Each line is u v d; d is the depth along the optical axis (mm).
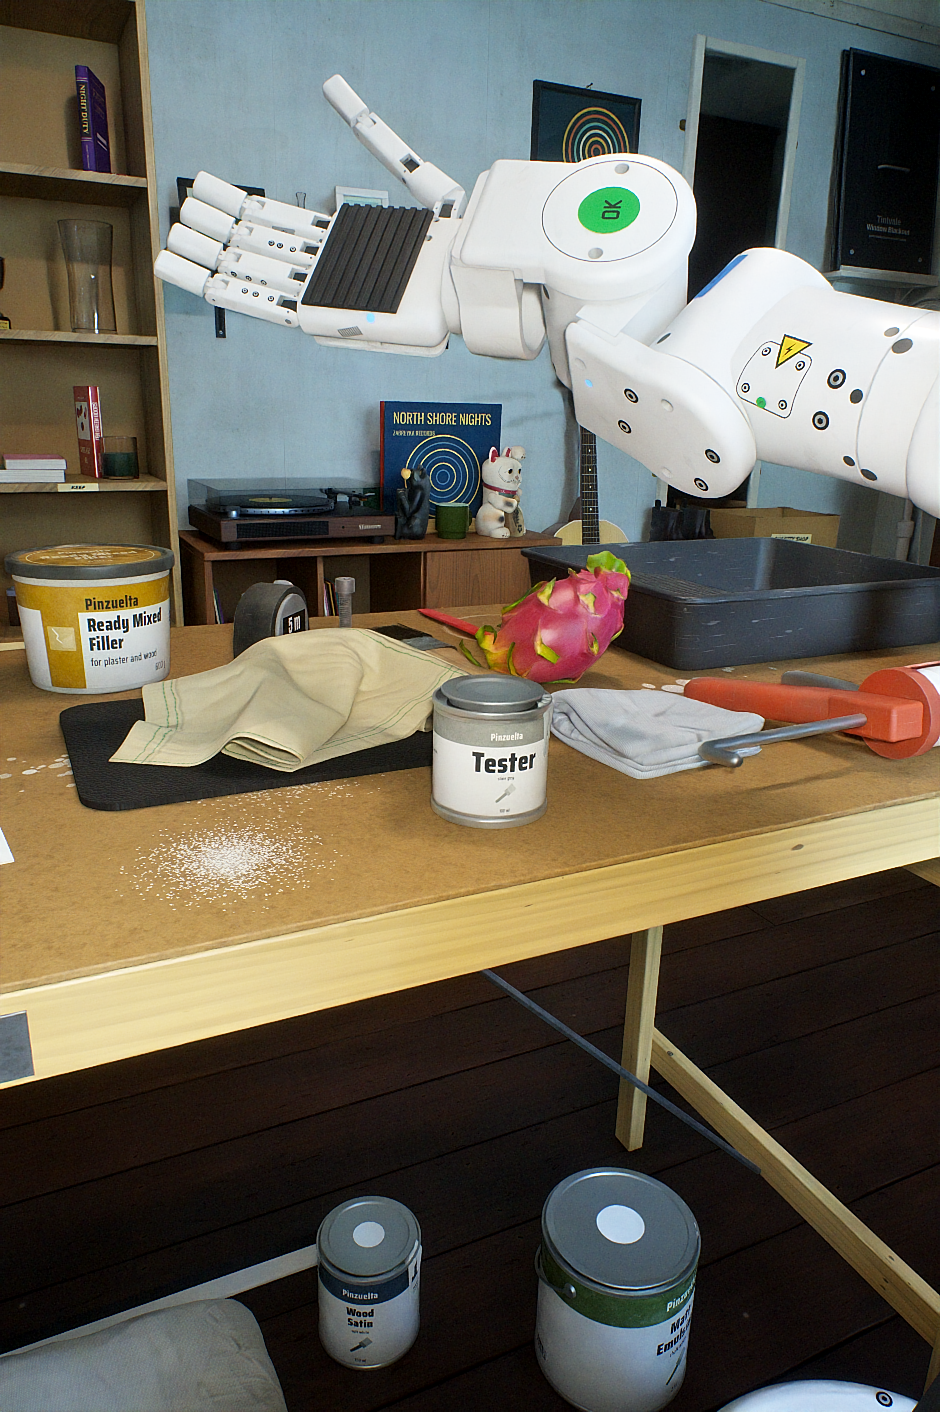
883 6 2931
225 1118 1331
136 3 1867
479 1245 1141
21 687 701
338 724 595
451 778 489
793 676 705
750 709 648
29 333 1947
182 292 2318
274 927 393
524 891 442
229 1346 947
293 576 2424
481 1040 1508
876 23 2927
